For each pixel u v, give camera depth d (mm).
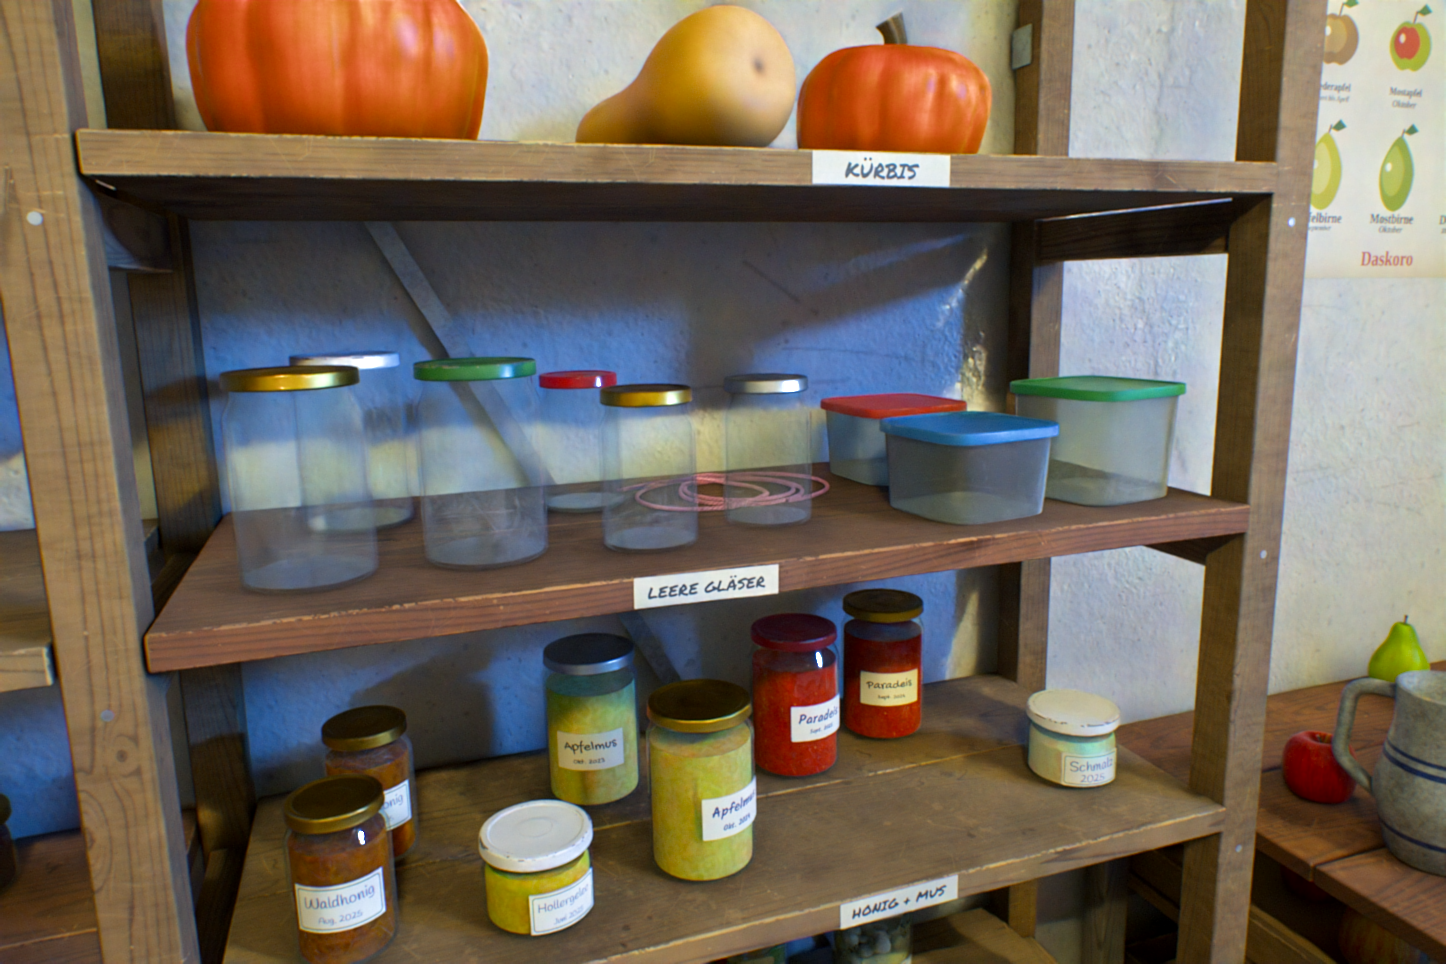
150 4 781
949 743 1033
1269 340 821
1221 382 861
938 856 829
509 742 1043
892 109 797
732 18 670
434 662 1002
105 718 575
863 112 805
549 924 729
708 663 1106
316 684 967
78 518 553
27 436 538
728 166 641
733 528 798
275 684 954
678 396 712
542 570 689
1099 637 1288
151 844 595
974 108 817
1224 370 856
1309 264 1299
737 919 751
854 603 1043
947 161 692
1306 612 1407
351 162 567
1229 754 889
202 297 878
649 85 693
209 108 648
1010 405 1150
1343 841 1017
